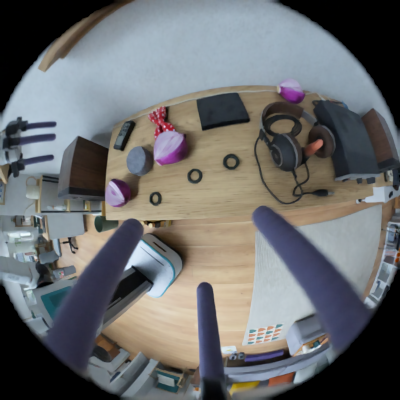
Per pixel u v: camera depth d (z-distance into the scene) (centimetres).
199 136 26.5
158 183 28.4
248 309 88.0
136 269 89.9
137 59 14.2
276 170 22.0
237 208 23.8
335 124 12.6
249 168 23.5
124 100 26.3
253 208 23.0
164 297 111.0
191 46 13.2
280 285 82.0
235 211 23.9
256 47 11.4
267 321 79.4
